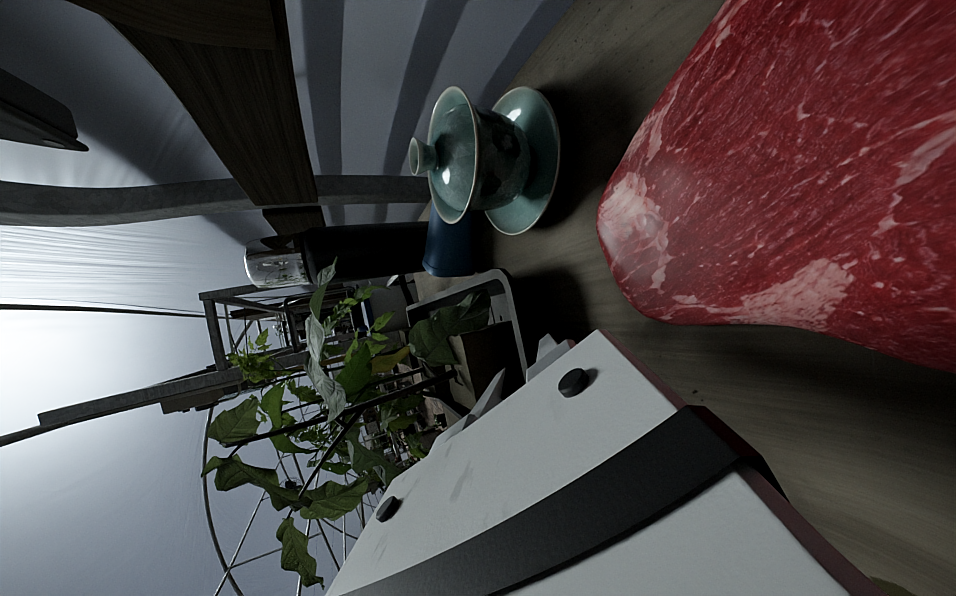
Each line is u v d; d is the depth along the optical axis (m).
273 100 0.231
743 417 0.120
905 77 0.051
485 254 0.320
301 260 0.309
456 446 0.062
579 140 0.174
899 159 0.054
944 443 0.063
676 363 0.148
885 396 0.071
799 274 0.083
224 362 0.627
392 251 0.365
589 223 0.183
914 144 0.052
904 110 0.052
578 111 0.169
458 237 0.304
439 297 0.362
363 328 0.948
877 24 0.053
